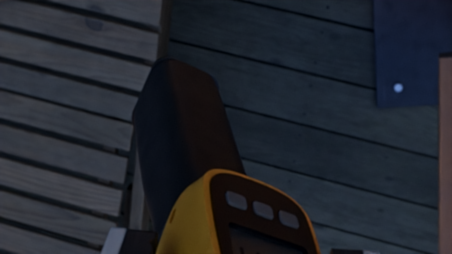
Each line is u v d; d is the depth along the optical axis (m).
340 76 1.465
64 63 1.235
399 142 1.501
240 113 1.557
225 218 0.180
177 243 0.191
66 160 1.289
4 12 1.218
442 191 0.623
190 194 0.196
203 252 0.173
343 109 1.497
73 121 1.276
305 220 0.203
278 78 1.499
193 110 0.256
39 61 1.245
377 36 1.396
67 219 1.305
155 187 0.234
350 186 1.580
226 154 0.240
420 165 1.514
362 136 1.514
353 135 1.519
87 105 1.263
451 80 0.577
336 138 1.531
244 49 1.487
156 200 0.228
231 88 1.535
